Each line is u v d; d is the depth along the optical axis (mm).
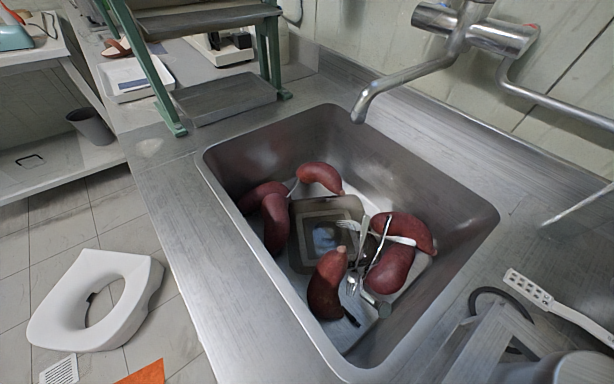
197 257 328
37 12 1152
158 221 364
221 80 630
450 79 479
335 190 607
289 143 630
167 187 409
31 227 1271
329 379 246
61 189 1450
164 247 336
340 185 609
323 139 707
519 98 407
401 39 520
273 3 484
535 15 347
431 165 474
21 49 874
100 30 915
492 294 311
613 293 315
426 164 482
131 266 1020
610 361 154
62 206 1368
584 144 370
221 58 704
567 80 353
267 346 263
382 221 543
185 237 348
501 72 382
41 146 1456
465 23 346
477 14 333
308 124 631
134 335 967
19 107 1399
